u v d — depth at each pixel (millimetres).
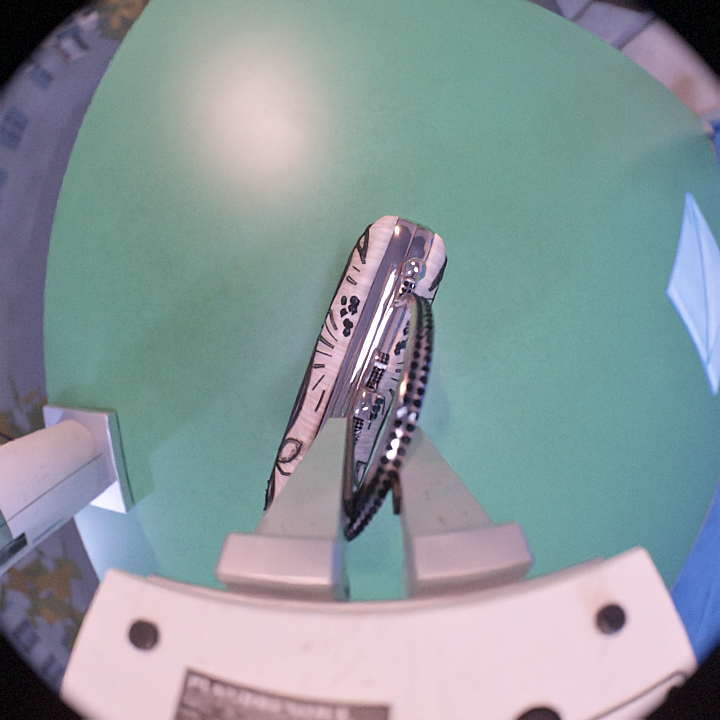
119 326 245
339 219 257
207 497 269
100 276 237
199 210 243
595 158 275
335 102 244
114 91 208
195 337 254
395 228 140
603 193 280
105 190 227
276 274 257
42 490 143
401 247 141
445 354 277
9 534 95
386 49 240
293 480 72
